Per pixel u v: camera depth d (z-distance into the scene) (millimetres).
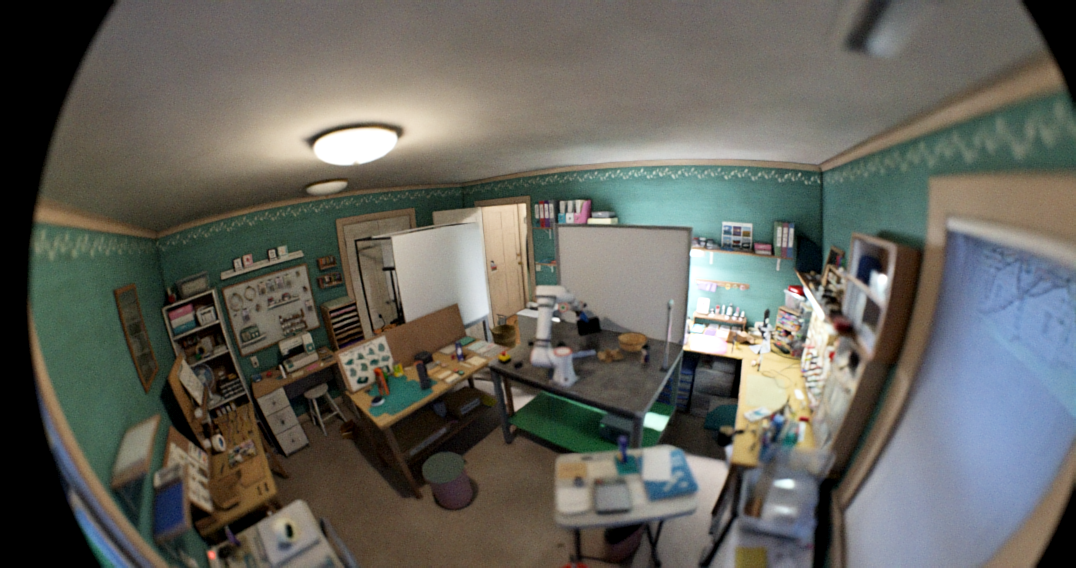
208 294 1559
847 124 858
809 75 569
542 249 3855
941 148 420
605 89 944
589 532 1662
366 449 2308
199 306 1471
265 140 705
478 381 3573
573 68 759
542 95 988
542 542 1594
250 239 1934
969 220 342
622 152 2399
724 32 478
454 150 1836
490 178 3946
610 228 2552
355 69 520
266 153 835
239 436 1173
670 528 1618
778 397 1720
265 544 627
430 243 2574
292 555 648
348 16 313
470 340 2786
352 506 1659
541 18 478
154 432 336
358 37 393
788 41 436
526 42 582
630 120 1374
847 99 627
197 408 942
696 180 2700
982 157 228
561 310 2435
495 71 736
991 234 244
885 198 926
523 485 2087
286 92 476
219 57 198
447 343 2706
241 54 238
